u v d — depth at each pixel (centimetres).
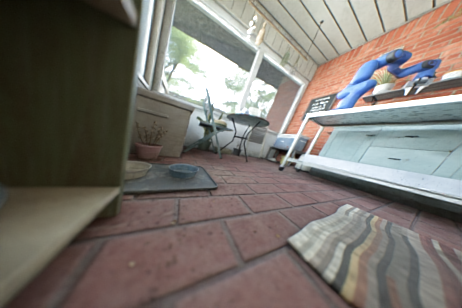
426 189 53.0
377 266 21.5
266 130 209.8
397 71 98.2
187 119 73.3
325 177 127.2
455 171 68.1
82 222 12.2
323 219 34.0
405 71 96.5
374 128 100.8
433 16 110.5
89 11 11.9
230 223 25.4
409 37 120.7
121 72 14.5
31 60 11.6
